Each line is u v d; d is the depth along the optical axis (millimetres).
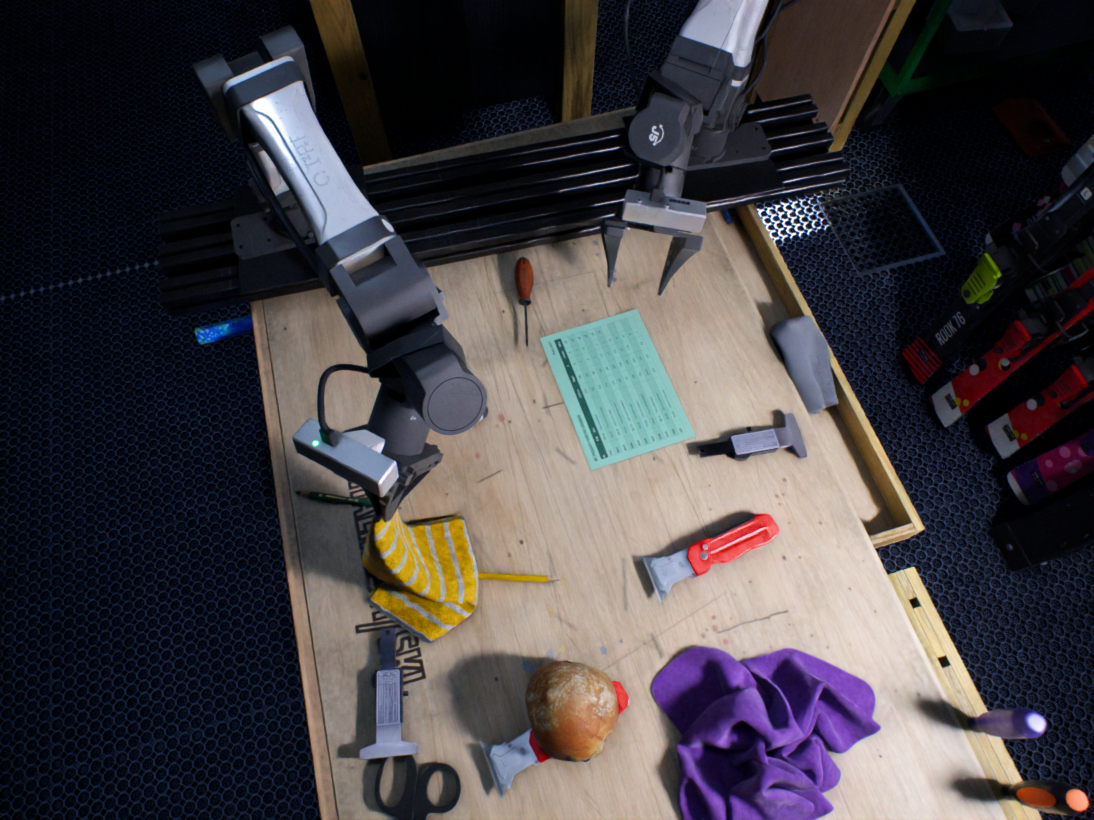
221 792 1537
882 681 822
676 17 2538
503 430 960
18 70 2467
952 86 2373
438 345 594
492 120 2336
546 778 785
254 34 2528
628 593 867
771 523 880
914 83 2090
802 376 977
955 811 767
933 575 1706
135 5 2601
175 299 1006
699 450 931
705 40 799
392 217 1062
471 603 832
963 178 2215
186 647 1655
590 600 865
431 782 784
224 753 1563
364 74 1918
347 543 898
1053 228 1373
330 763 797
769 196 1105
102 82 2438
